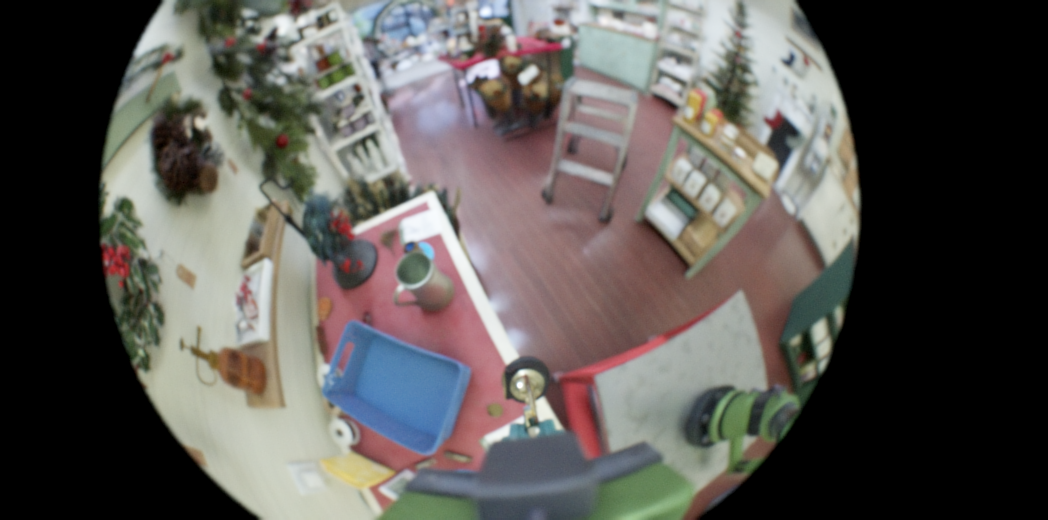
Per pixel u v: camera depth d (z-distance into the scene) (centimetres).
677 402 26.8
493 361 43.9
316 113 86.8
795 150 70.4
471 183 188.6
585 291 118.7
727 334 31.2
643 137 195.6
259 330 27.9
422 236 68.7
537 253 139.8
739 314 32.5
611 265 124.8
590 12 267.5
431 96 331.4
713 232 96.4
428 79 398.7
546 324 111.7
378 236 71.6
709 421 16.5
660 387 31.2
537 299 121.6
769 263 81.6
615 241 134.1
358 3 290.4
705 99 68.0
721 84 124.8
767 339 51.0
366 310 55.6
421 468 5.4
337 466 19.6
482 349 46.0
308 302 60.2
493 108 212.6
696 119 77.5
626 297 110.5
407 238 69.2
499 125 239.8
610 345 96.4
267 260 37.2
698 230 100.5
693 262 99.8
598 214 149.4
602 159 183.2
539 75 197.6
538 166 189.0
